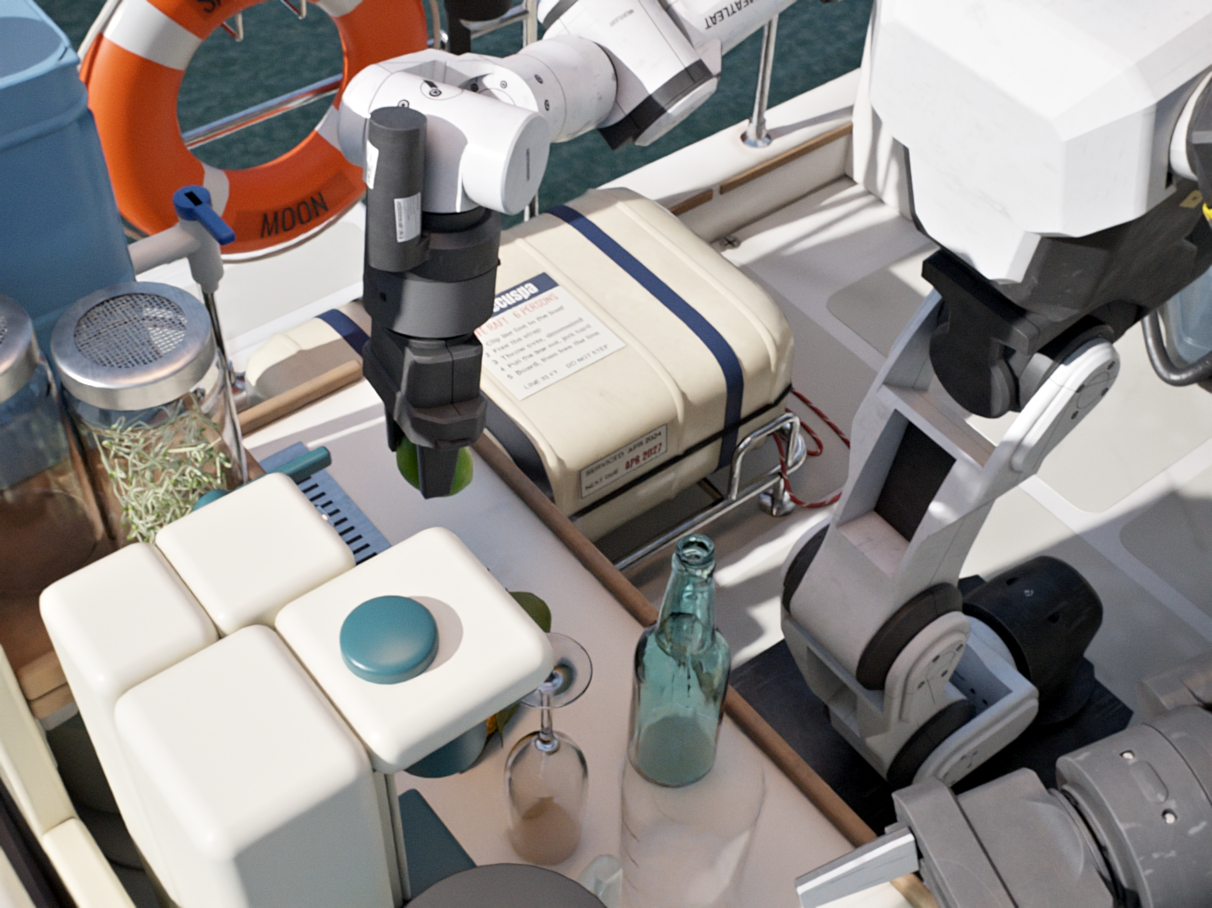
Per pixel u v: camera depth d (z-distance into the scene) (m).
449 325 1.003
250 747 0.712
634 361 2.232
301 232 2.227
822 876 0.736
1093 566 2.492
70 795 1.154
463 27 2.296
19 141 0.796
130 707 0.726
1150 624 2.419
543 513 1.334
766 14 1.214
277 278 2.658
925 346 1.513
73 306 0.805
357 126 0.952
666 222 2.445
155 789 0.714
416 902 0.757
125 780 0.810
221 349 2.411
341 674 0.741
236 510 0.806
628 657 1.254
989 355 1.392
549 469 2.127
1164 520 2.563
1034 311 1.290
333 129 2.176
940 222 1.285
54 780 0.894
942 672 1.628
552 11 1.143
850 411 2.705
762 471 2.604
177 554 0.787
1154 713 0.767
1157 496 2.600
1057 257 1.210
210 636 0.760
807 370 2.769
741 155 2.936
